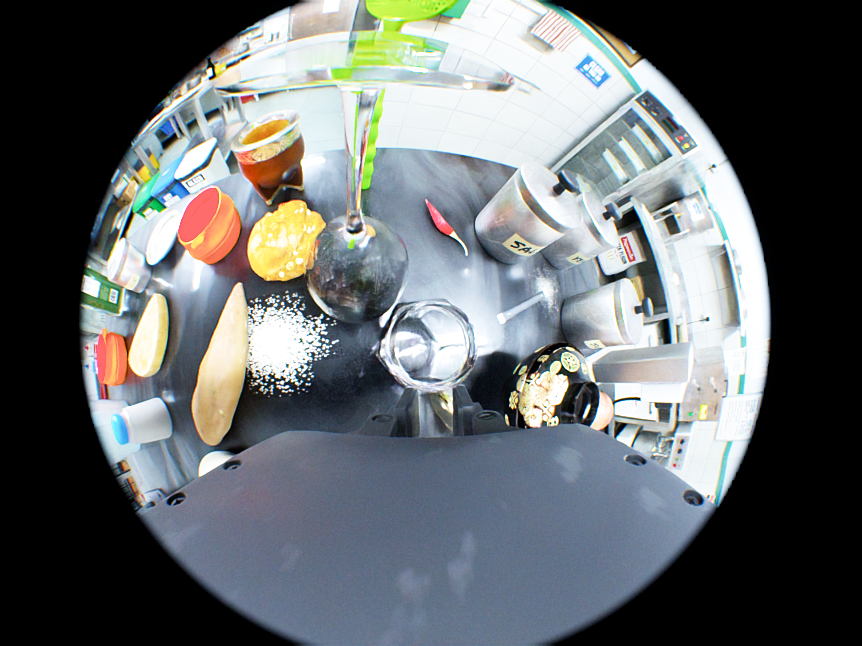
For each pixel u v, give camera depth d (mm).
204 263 176
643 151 697
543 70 449
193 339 161
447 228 263
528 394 176
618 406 1143
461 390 114
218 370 134
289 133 125
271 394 188
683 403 601
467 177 303
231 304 156
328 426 201
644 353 231
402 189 266
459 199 289
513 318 281
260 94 1001
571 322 287
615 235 222
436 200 278
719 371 329
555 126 924
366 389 219
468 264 274
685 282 793
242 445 164
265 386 188
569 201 187
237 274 192
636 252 1077
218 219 142
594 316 243
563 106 704
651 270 1133
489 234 258
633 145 696
